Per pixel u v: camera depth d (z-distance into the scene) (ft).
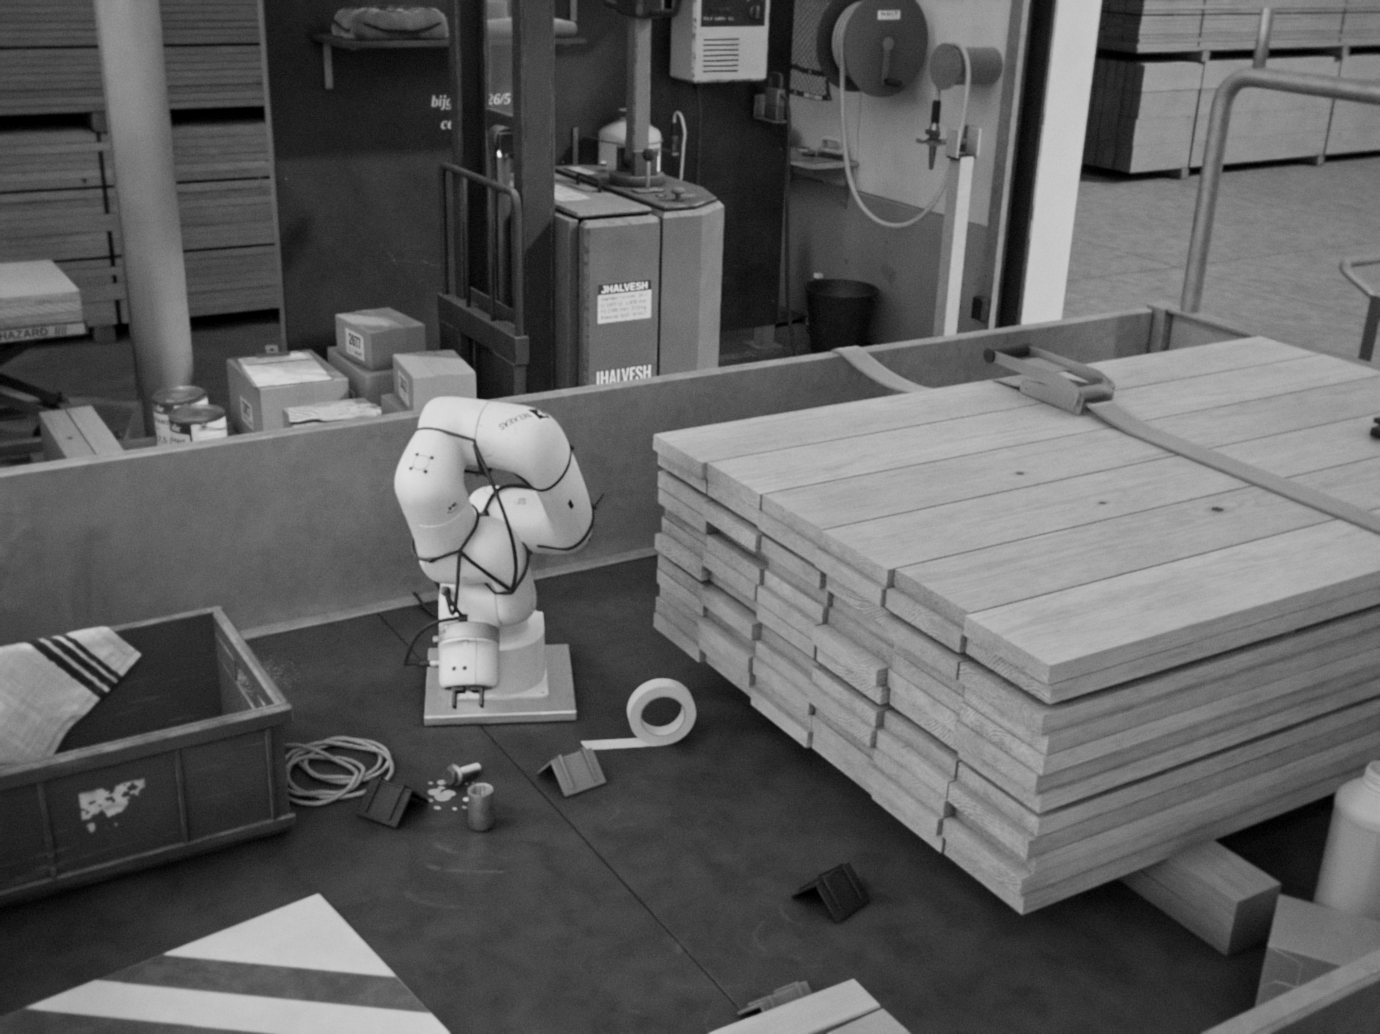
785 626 6.137
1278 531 5.946
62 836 5.402
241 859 5.706
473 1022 4.926
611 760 6.446
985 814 5.239
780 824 6.041
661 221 14.233
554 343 14.574
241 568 7.329
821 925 5.453
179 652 6.360
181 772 5.535
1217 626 5.218
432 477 5.852
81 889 5.505
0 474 6.610
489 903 5.508
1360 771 6.011
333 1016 4.914
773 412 8.682
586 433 8.081
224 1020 4.880
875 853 5.878
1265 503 6.226
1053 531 5.874
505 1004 5.011
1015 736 5.055
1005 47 17.692
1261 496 6.300
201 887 5.540
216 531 7.200
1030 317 18.303
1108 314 9.881
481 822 5.910
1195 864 5.479
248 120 20.240
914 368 9.122
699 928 5.414
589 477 8.185
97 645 6.148
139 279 15.075
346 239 16.903
